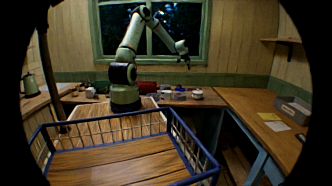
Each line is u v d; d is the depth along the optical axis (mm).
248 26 1242
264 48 1313
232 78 1455
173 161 366
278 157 508
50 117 1061
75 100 1082
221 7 1191
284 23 1110
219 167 230
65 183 275
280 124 754
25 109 820
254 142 756
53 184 261
